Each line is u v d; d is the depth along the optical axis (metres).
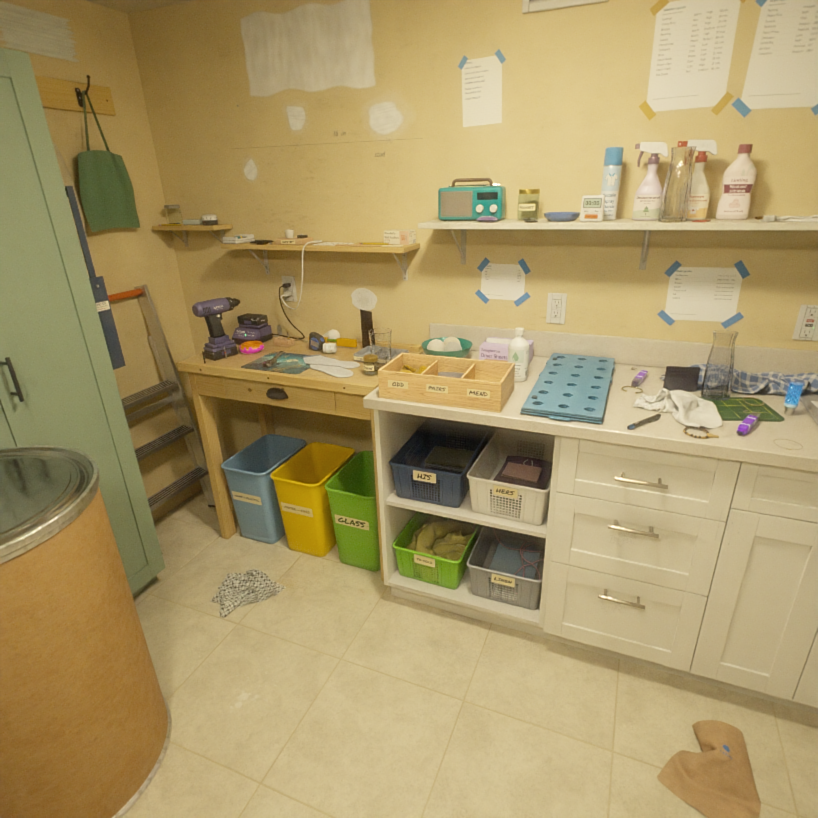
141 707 1.473
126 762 1.426
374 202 2.123
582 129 1.756
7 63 1.473
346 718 1.678
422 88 1.896
